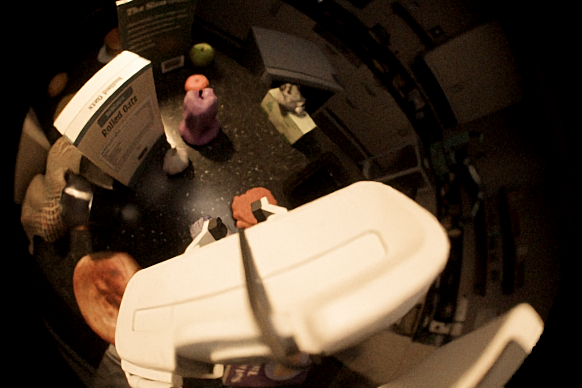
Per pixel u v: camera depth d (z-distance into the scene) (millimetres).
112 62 74
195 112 234
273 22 1059
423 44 923
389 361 770
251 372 246
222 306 57
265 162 401
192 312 55
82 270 116
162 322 50
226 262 74
